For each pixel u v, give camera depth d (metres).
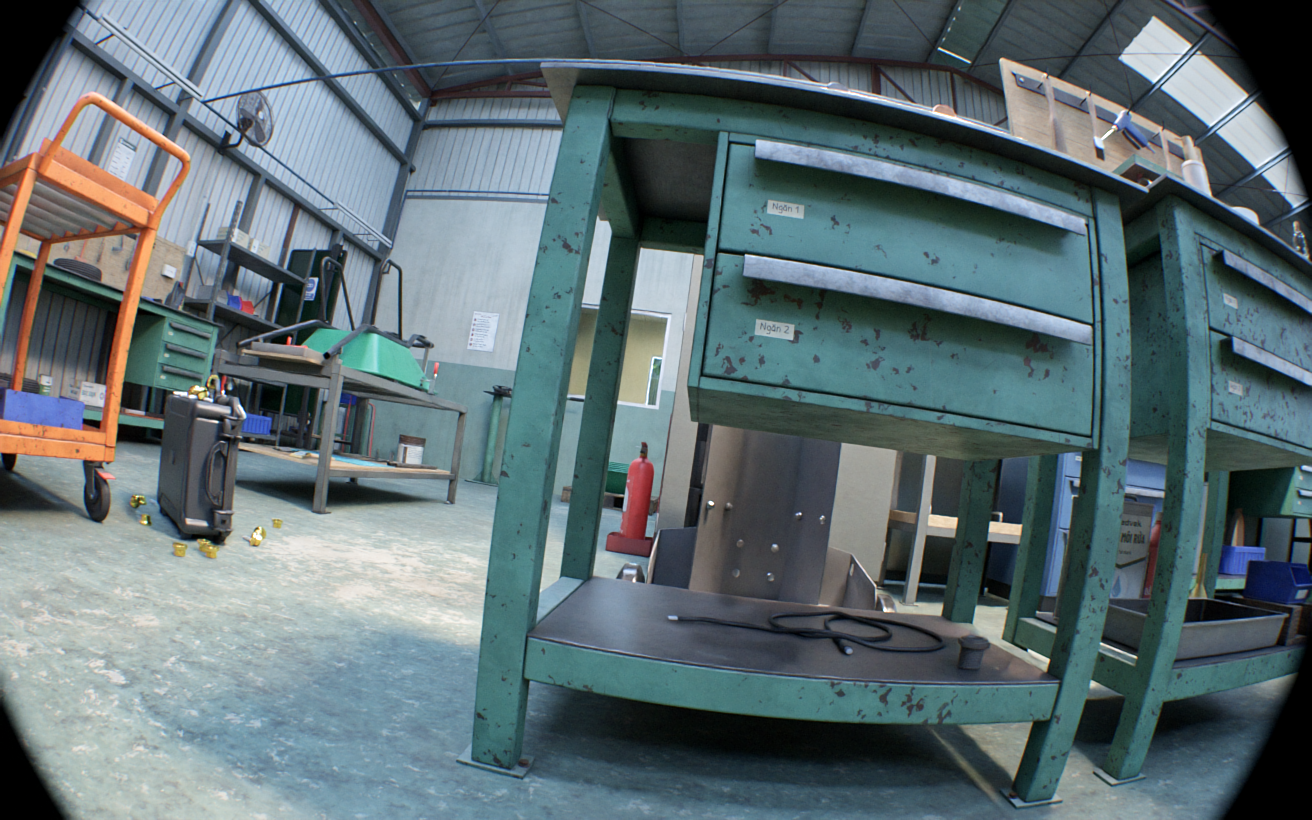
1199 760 0.571
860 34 6.285
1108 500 0.606
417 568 1.700
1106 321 0.623
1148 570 0.954
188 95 3.246
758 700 0.629
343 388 3.257
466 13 5.847
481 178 7.230
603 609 0.837
